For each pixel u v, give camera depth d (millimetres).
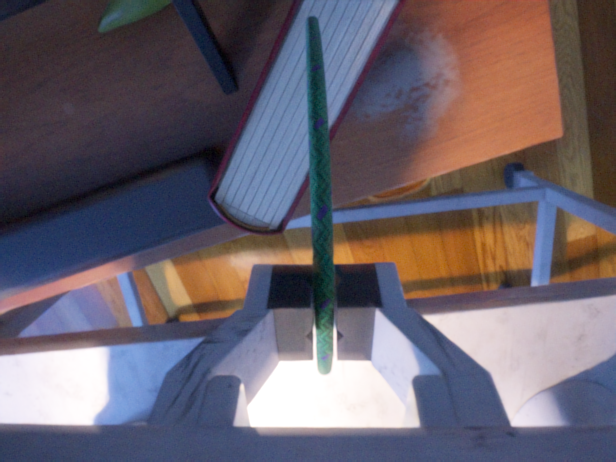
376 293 85
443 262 1125
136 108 409
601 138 998
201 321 503
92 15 379
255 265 95
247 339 77
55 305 1187
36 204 447
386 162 427
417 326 77
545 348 468
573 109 974
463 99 403
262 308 83
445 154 423
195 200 382
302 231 1095
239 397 65
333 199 442
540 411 478
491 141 418
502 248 1108
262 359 85
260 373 86
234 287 1159
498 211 1070
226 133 418
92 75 398
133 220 390
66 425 55
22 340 511
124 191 380
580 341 464
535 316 452
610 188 1044
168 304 1181
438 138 418
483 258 1119
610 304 446
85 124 415
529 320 454
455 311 452
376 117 411
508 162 1022
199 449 51
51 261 406
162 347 472
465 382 65
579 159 1018
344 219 867
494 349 469
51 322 1208
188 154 426
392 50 388
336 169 430
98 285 1161
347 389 492
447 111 408
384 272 91
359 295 85
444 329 459
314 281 90
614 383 486
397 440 51
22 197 444
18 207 449
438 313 453
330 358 107
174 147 423
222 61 370
